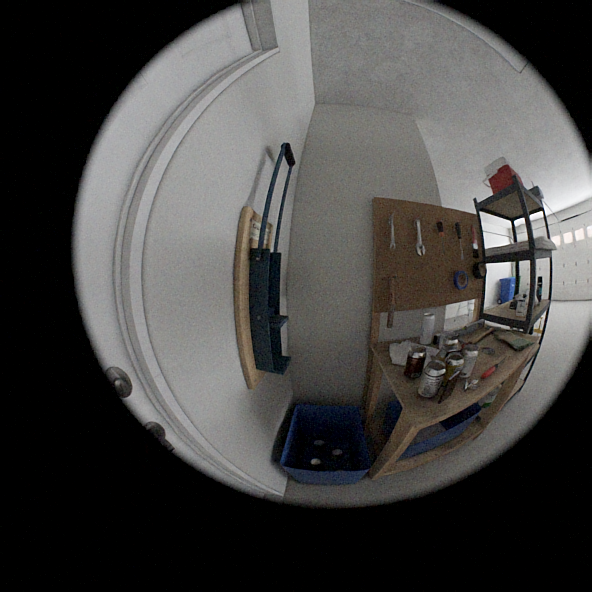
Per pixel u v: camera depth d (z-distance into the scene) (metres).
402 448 0.145
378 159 0.883
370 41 0.323
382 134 0.928
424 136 1.235
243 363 0.266
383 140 0.917
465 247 0.769
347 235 0.797
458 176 1.782
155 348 0.065
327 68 0.600
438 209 0.797
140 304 0.064
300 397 0.631
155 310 0.087
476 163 1.361
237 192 0.300
